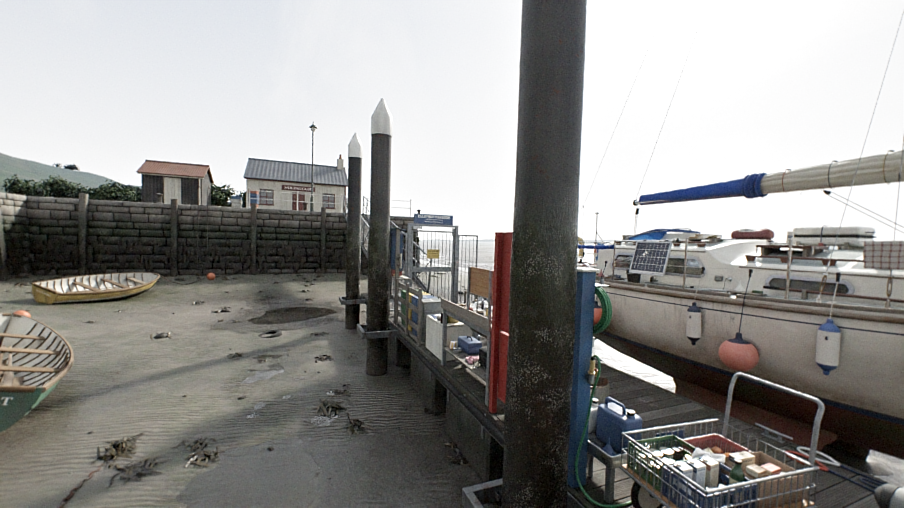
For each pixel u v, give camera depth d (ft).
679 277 16.585
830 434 12.641
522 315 7.315
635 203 22.279
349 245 34.253
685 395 17.174
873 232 13.752
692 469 6.442
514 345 7.486
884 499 6.062
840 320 10.738
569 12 6.859
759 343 12.576
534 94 7.085
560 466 7.332
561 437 7.295
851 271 11.649
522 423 7.344
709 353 14.313
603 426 8.902
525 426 7.306
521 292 7.327
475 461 13.907
